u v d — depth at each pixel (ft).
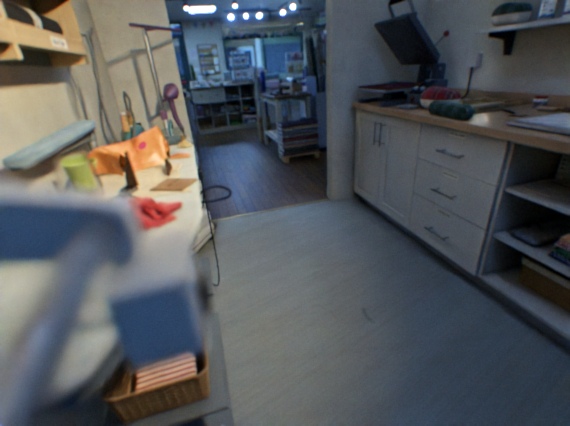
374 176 8.047
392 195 7.467
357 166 8.831
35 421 0.300
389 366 4.363
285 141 13.210
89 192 0.677
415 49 6.983
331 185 9.397
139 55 6.741
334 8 7.359
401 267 6.346
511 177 4.639
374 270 6.328
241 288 6.150
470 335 4.723
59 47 3.016
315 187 10.696
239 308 5.646
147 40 5.747
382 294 5.679
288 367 4.476
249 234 8.090
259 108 16.690
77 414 2.957
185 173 3.240
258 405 4.012
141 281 0.659
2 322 1.410
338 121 8.535
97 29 6.375
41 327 0.371
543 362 4.235
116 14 6.356
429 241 6.437
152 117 7.301
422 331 4.861
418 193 6.491
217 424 3.817
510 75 6.241
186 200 2.562
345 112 8.482
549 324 4.387
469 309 5.191
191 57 30.758
